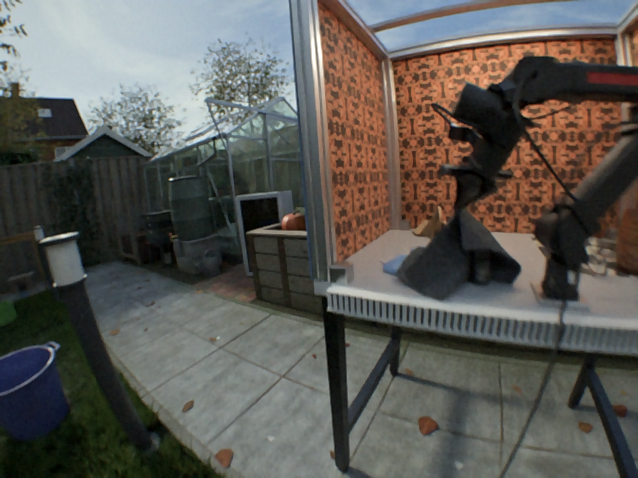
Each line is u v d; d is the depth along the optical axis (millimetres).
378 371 906
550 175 689
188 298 2227
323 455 772
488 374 1036
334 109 593
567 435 619
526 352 1115
